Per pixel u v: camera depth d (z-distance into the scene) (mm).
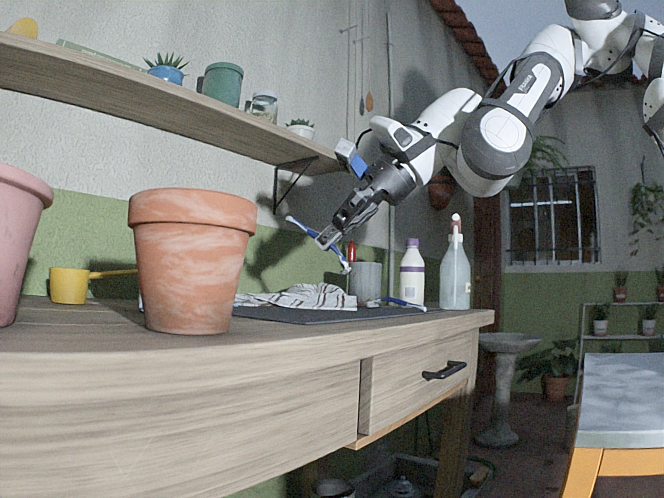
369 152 1492
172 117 729
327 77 1290
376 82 1561
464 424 810
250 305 732
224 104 721
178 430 271
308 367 347
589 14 475
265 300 744
